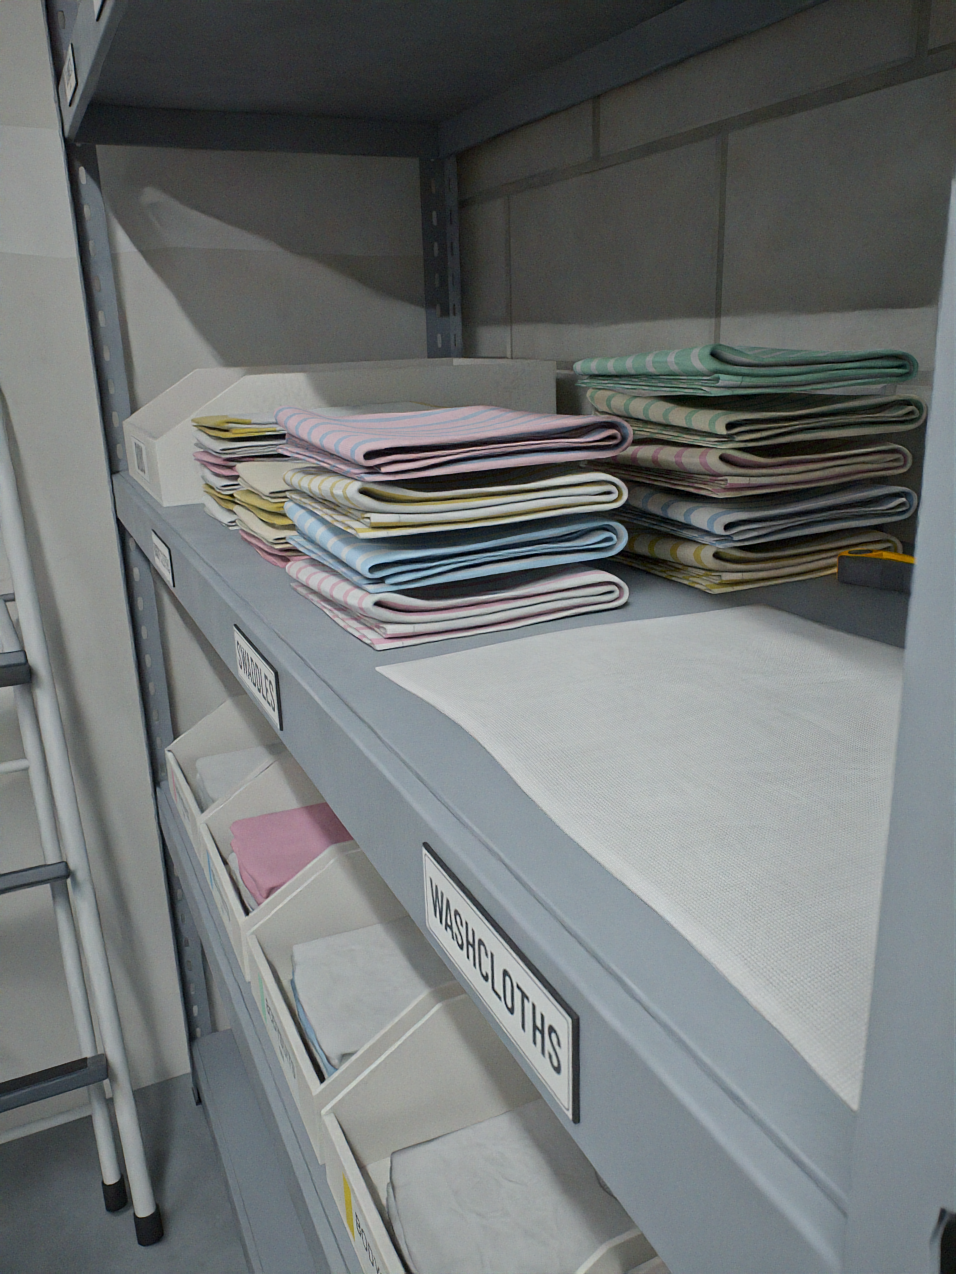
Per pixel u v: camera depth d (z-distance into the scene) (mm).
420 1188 632
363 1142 682
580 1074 244
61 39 1058
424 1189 631
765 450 643
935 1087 136
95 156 1099
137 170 1157
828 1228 172
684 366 550
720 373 540
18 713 1181
